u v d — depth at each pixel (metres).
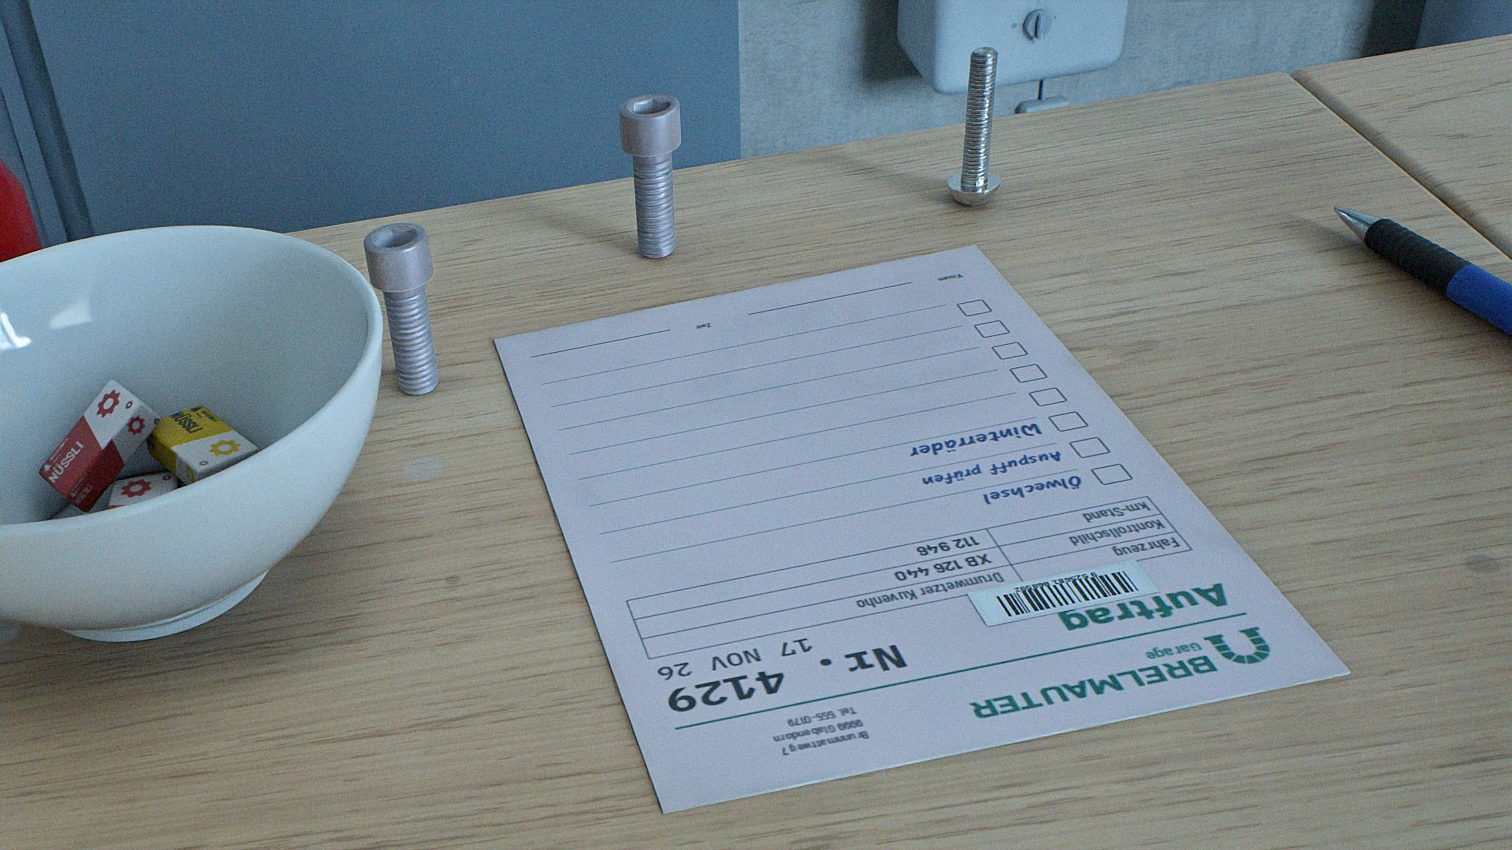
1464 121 0.532
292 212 2.514
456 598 0.420
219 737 0.393
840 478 0.434
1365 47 2.716
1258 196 0.514
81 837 0.374
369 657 0.407
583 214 0.564
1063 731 0.358
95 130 2.418
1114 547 0.400
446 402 0.488
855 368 0.472
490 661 0.400
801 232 0.535
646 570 0.417
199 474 0.430
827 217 0.540
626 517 0.434
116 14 2.314
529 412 0.477
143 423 0.442
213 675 0.410
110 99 2.390
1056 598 0.389
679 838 0.350
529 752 0.375
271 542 0.387
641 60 2.390
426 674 0.400
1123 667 0.369
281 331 0.452
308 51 2.359
